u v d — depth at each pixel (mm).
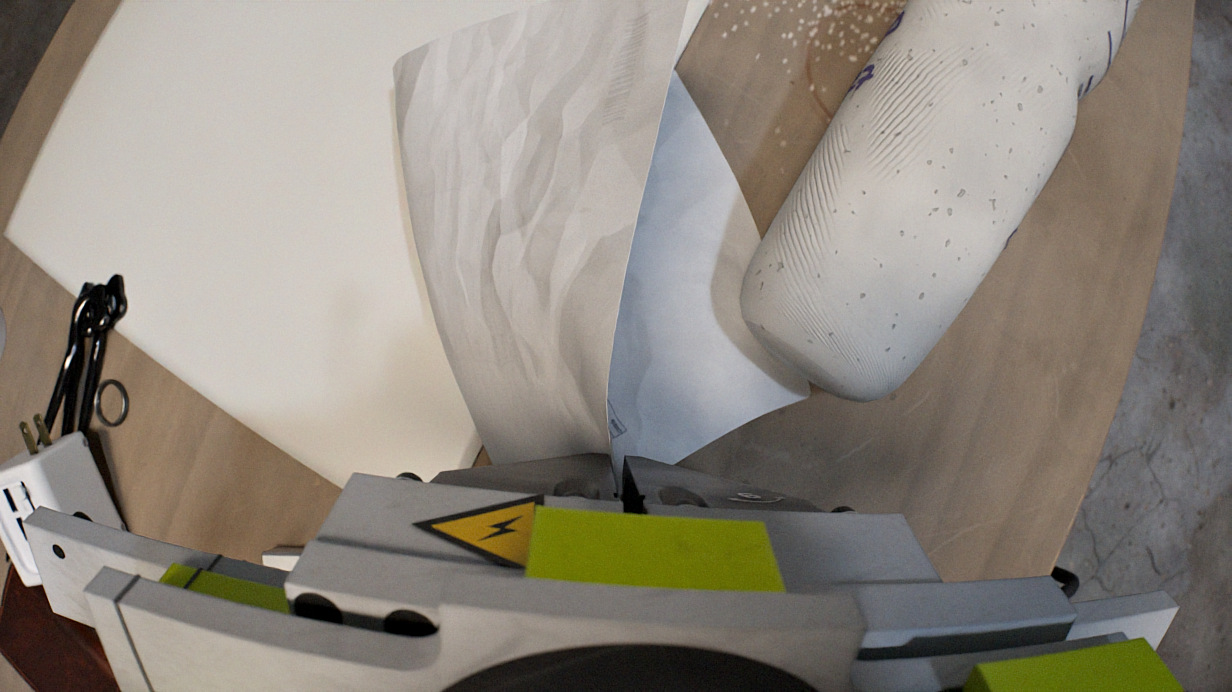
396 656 74
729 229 305
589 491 132
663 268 294
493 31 247
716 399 272
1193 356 1028
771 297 247
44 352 340
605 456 172
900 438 298
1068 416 291
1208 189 1063
